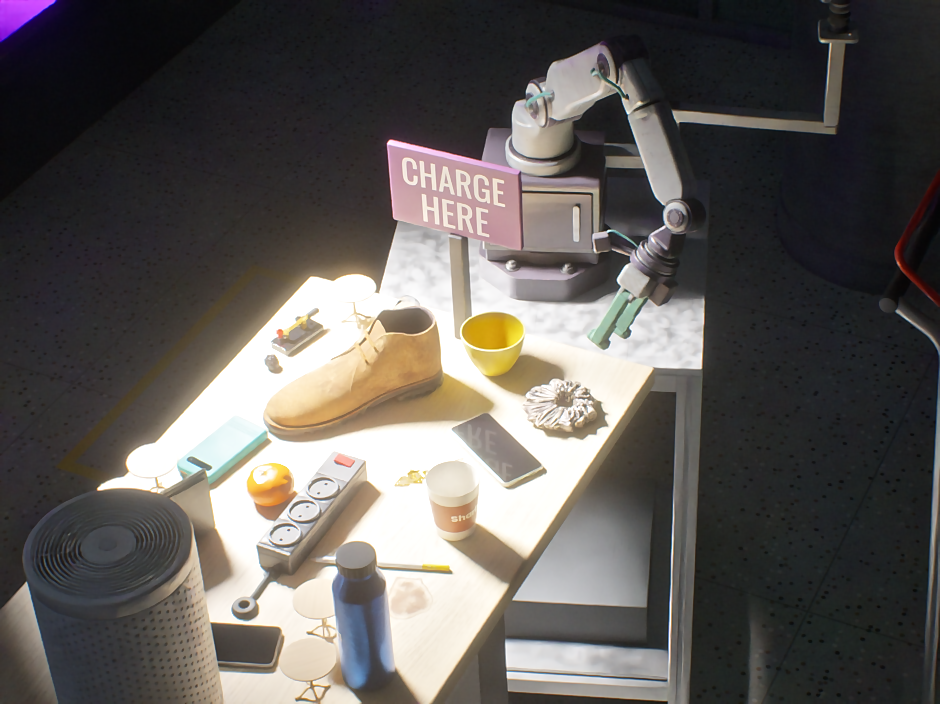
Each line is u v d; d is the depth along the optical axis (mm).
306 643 2485
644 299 2842
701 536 4052
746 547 4020
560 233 3186
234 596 2647
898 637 3803
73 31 5295
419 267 3322
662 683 3553
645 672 3562
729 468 4216
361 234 4987
